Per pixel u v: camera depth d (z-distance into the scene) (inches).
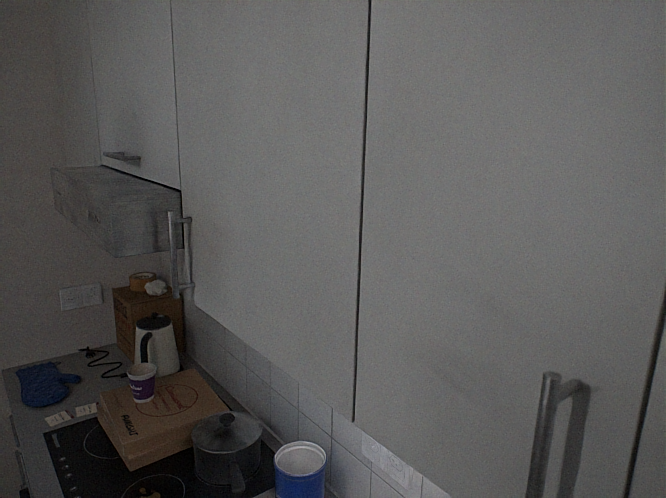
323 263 24.19
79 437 57.32
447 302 18.28
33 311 73.31
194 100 33.50
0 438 74.32
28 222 70.44
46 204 71.32
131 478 51.07
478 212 16.66
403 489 41.60
